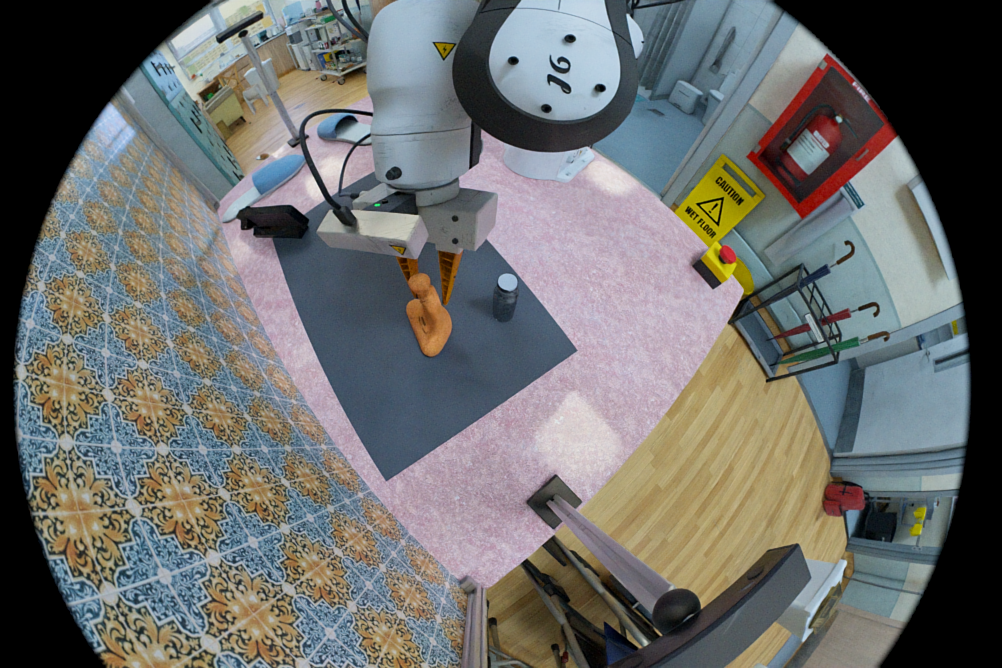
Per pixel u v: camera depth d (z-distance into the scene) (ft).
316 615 0.469
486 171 1.659
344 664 0.396
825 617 1.336
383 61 0.343
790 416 3.949
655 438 3.834
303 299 1.475
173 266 0.705
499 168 1.668
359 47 4.880
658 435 3.842
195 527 0.347
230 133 5.156
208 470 0.491
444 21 0.272
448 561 1.279
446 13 0.253
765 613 0.201
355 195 0.832
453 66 0.282
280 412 1.058
